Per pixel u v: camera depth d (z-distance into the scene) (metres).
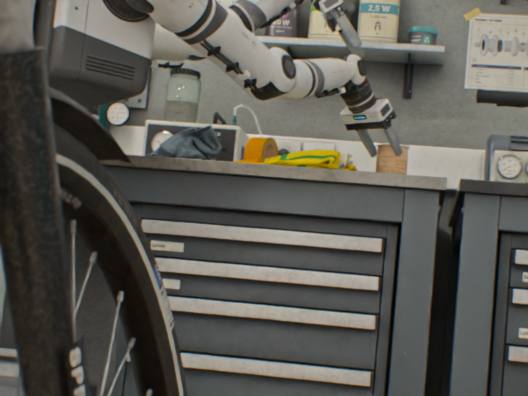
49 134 0.586
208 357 2.144
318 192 2.144
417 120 2.843
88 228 0.819
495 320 2.093
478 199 2.094
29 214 0.582
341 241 2.133
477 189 2.085
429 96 2.846
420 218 2.106
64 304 0.604
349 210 2.130
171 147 2.290
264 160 2.419
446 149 2.767
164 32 2.188
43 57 0.580
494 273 2.072
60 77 1.772
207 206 2.174
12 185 0.577
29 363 0.604
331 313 2.119
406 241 2.104
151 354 0.946
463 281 2.079
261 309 2.139
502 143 2.493
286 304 2.158
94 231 0.826
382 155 2.333
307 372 2.110
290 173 2.143
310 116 2.887
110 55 1.810
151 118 2.951
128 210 0.858
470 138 2.817
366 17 2.792
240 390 2.151
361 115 2.277
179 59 2.233
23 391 0.619
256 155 2.340
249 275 2.150
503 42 2.834
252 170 2.155
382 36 2.780
